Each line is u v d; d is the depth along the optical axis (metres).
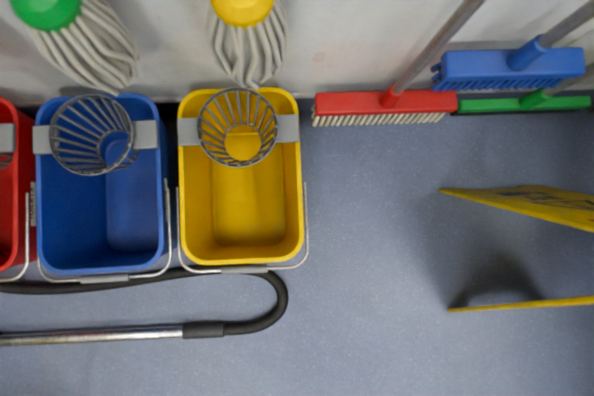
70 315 0.940
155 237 0.955
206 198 0.901
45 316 0.938
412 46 0.653
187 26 0.560
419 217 0.985
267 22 0.398
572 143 1.012
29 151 0.765
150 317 0.946
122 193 0.961
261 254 0.770
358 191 0.985
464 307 0.886
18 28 0.546
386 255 0.975
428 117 0.840
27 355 0.930
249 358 0.946
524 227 0.991
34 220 0.772
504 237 0.988
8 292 0.894
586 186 1.004
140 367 0.936
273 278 0.931
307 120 0.994
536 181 1.001
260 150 0.824
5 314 0.936
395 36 0.616
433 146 0.999
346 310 0.962
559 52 0.618
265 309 0.956
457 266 0.979
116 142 0.969
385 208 0.984
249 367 0.945
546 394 0.962
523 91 0.888
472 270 0.979
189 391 0.936
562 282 0.984
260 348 0.949
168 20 0.542
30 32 0.397
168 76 0.733
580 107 0.841
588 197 0.782
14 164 0.715
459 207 0.990
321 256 0.970
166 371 0.938
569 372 0.968
